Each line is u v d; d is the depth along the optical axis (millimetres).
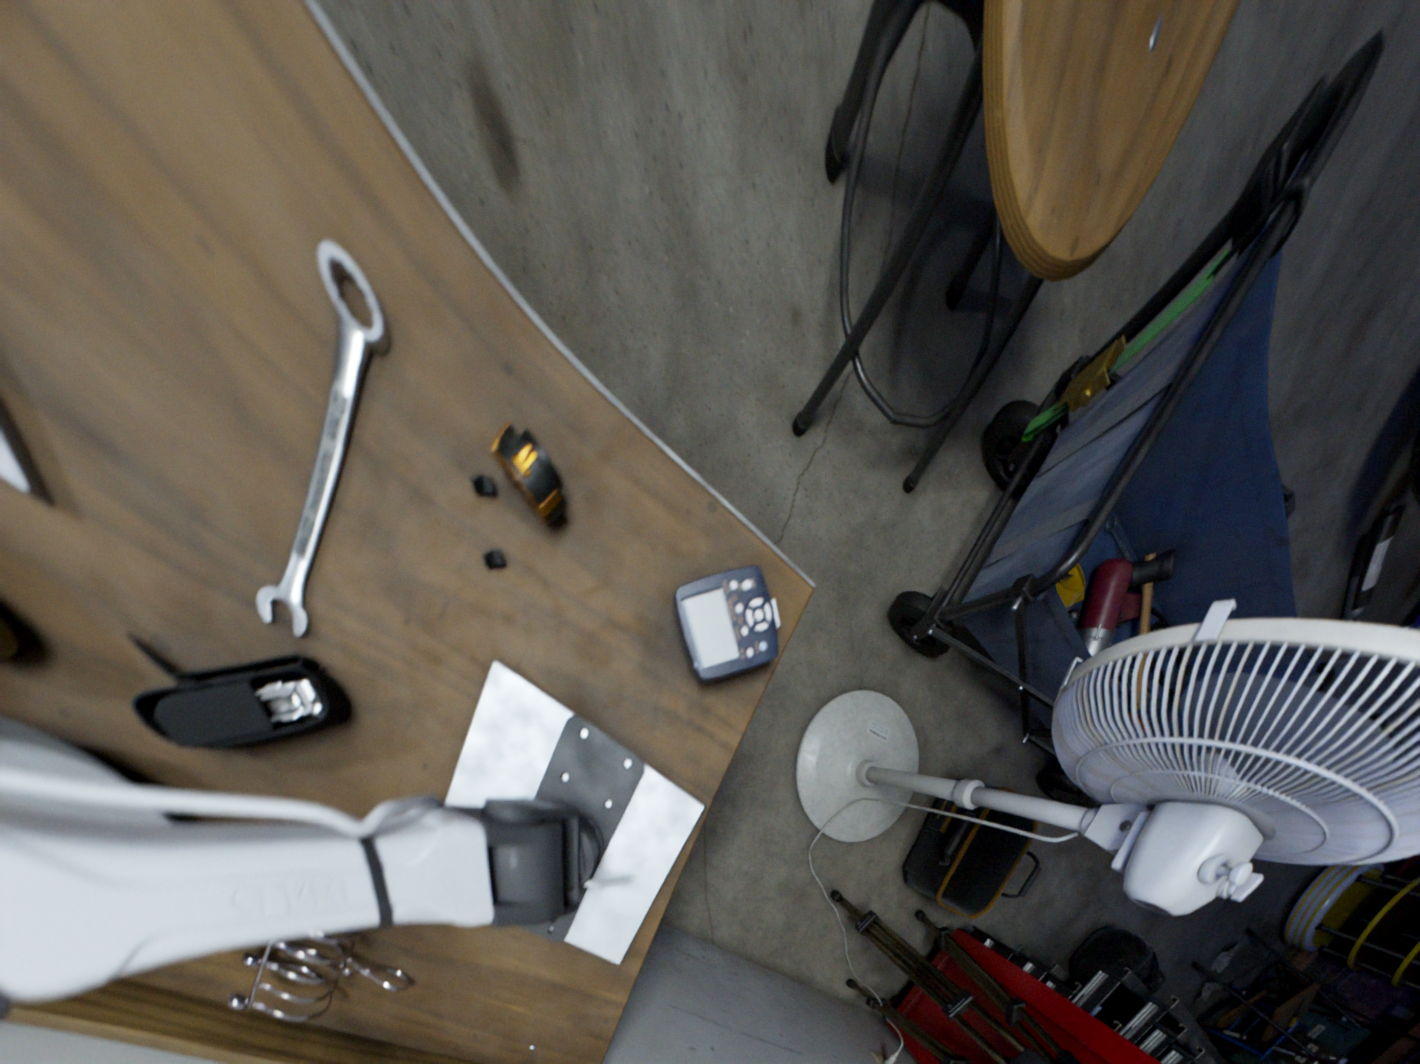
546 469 226
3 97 166
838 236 620
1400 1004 2576
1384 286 859
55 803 251
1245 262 468
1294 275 803
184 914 150
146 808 267
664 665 334
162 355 188
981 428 814
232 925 166
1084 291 728
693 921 1364
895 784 1030
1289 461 992
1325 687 837
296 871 178
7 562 206
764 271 620
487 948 429
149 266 180
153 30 165
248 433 202
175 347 188
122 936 138
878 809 1280
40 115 168
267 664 244
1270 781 345
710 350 655
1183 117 400
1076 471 637
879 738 1152
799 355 686
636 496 265
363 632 263
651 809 391
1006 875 1330
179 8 165
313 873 183
